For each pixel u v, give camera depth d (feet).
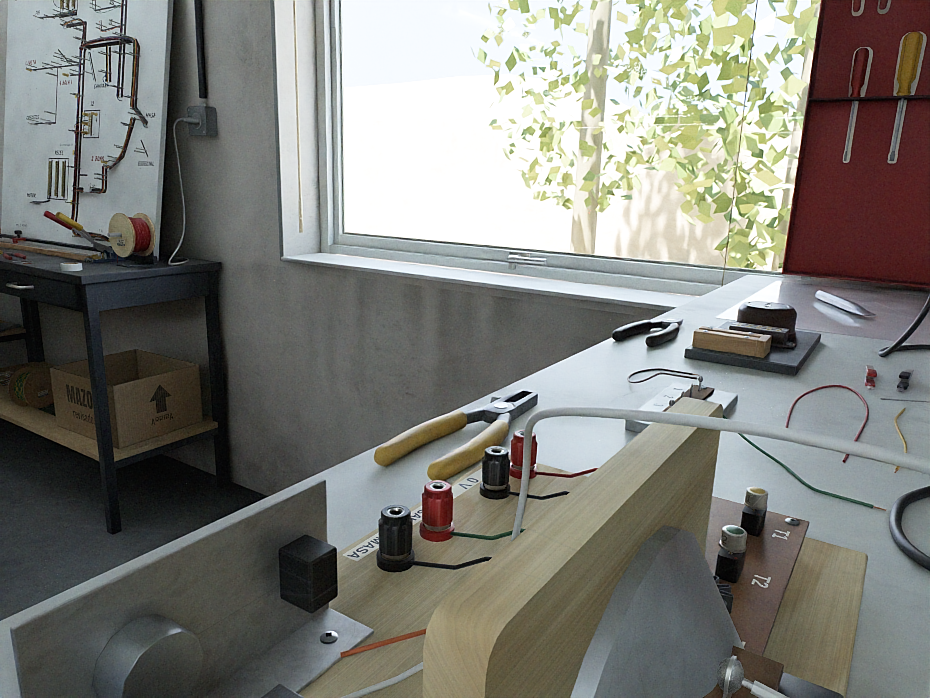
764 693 0.299
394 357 6.179
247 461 7.673
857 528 1.110
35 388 7.675
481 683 0.232
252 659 0.688
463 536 0.929
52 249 7.366
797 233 4.042
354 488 1.196
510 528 0.976
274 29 6.200
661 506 0.391
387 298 6.091
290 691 0.550
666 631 0.338
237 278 7.165
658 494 0.382
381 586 0.829
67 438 6.964
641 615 0.333
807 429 1.559
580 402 1.698
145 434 6.951
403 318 6.034
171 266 6.760
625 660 0.318
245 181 6.815
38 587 5.825
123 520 6.972
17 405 7.867
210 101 6.872
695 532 0.483
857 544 1.060
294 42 6.403
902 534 1.059
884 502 1.206
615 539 0.328
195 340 7.775
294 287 6.719
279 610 0.709
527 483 0.532
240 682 0.659
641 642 0.327
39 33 8.013
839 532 1.096
